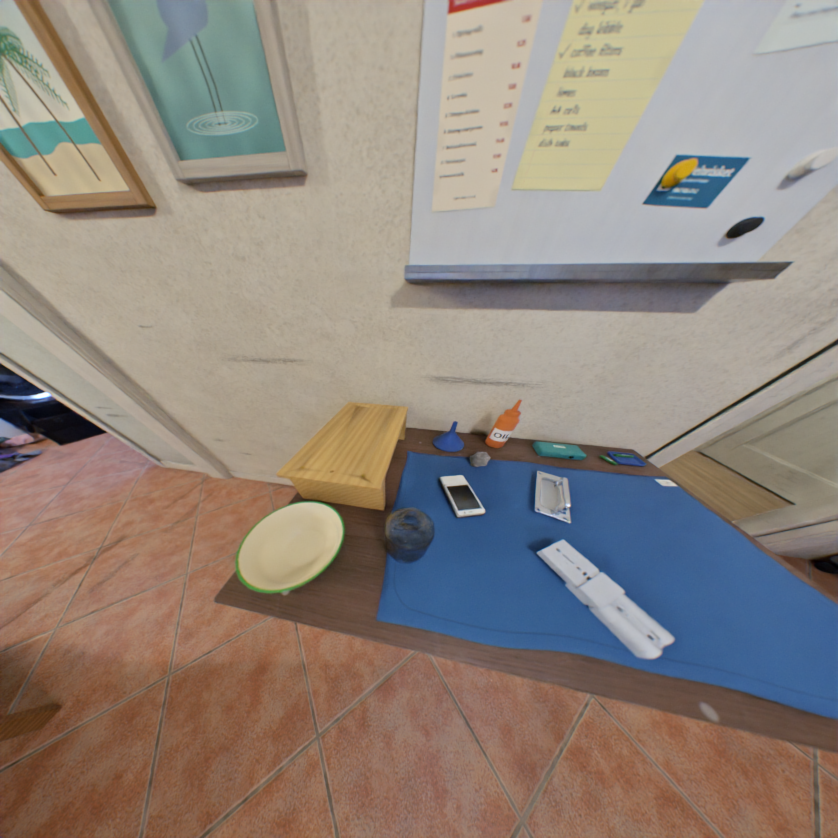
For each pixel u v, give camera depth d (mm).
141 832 435
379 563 327
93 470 1370
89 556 906
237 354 620
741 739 542
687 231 308
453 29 231
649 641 238
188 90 288
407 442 623
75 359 705
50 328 626
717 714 209
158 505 1141
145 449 1268
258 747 521
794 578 317
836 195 271
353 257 402
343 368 595
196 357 655
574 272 328
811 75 219
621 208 302
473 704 583
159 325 590
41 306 601
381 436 436
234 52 262
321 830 440
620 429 594
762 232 298
